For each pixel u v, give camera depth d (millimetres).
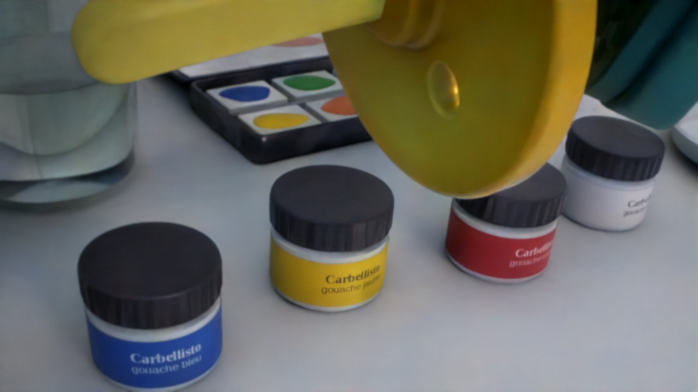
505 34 73
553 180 358
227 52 77
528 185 352
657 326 361
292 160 430
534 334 345
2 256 338
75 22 68
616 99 87
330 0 78
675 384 332
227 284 343
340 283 327
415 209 408
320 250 316
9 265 334
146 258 278
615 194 401
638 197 406
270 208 321
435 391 310
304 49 512
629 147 396
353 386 307
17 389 282
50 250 345
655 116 86
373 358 320
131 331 272
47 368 292
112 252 278
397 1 80
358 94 101
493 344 336
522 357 332
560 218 420
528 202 341
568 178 410
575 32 68
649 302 374
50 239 351
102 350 280
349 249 318
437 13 80
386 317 340
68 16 560
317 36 539
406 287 357
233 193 398
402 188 422
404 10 79
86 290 266
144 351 275
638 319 363
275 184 325
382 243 332
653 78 80
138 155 416
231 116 425
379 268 337
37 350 298
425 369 319
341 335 328
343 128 439
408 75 89
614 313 364
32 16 554
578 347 342
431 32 82
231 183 405
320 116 449
